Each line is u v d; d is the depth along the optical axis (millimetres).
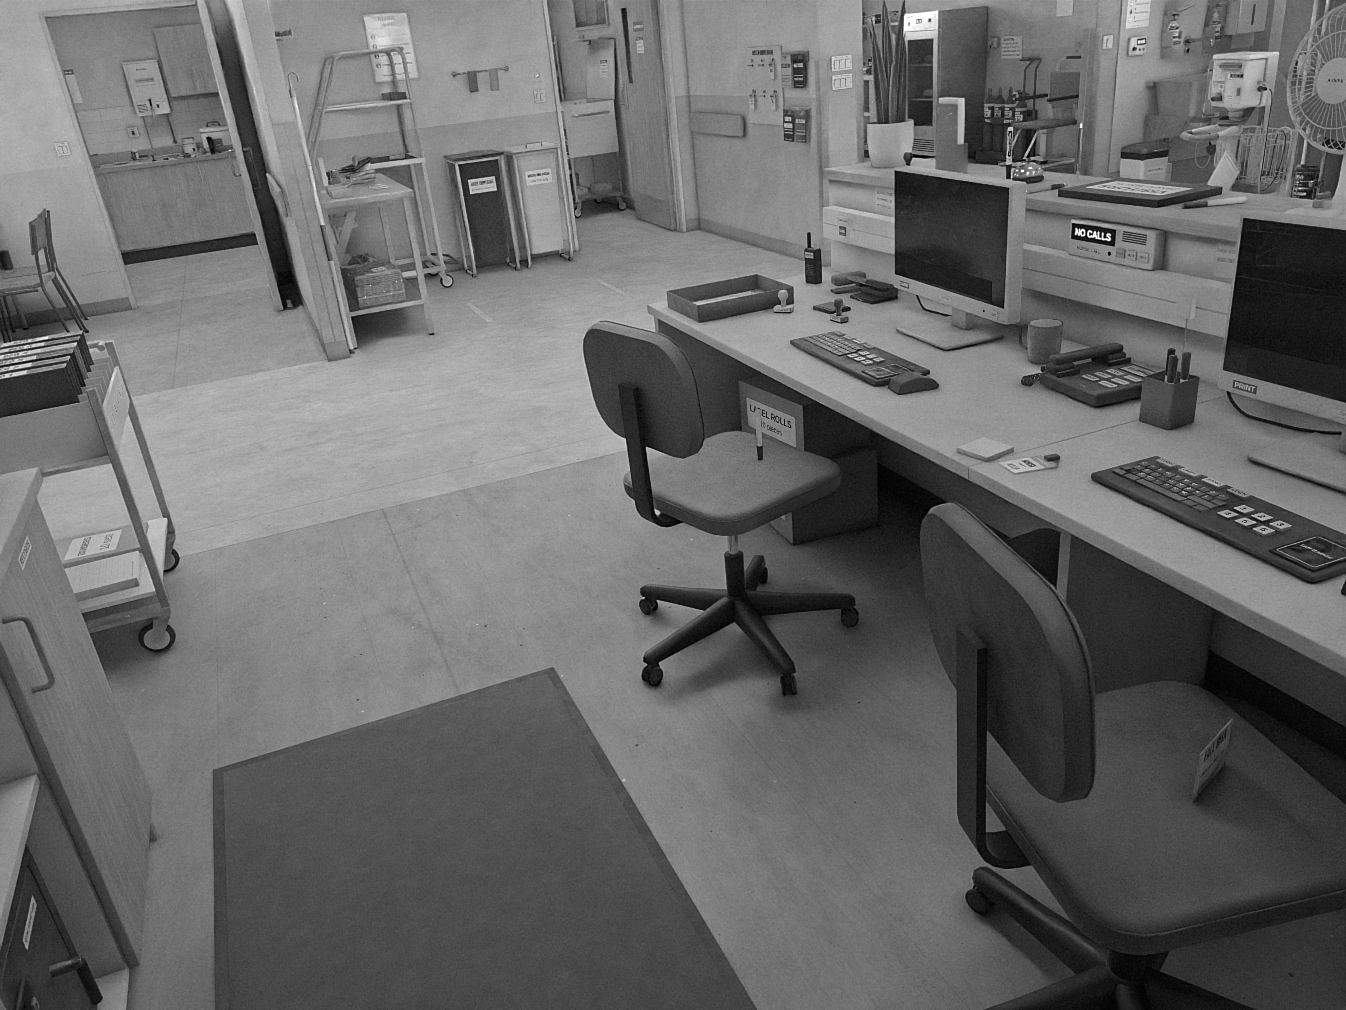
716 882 2053
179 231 10068
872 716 2490
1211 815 1397
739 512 2428
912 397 2339
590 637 2943
